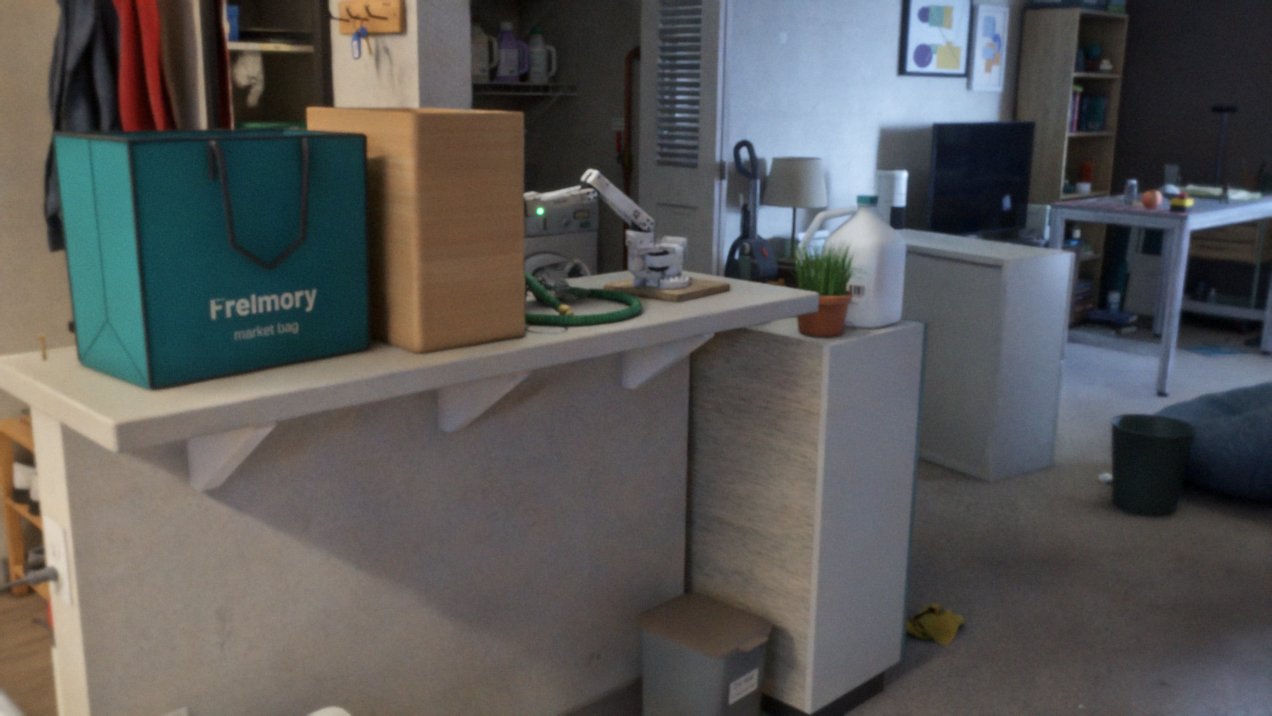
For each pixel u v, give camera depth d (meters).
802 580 2.342
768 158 4.915
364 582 1.918
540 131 5.179
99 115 2.720
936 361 4.134
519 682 2.211
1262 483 3.626
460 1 1.988
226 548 1.731
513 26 5.155
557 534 2.215
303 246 1.545
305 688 1.872
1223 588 3.147
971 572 3.225
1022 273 3.856
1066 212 5.328
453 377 1.612
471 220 1.655
